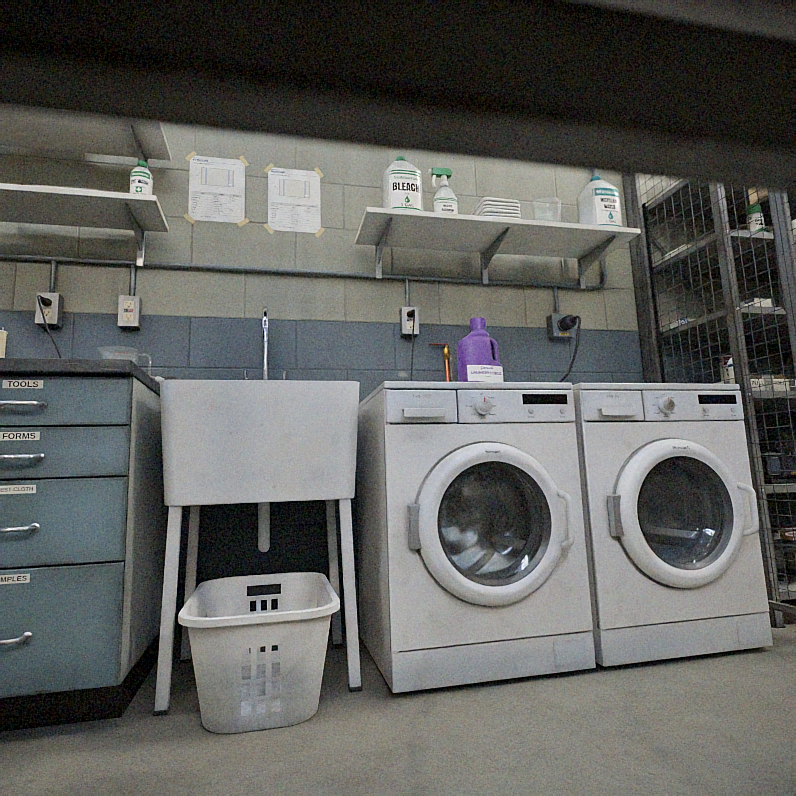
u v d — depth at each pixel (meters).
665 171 0.257
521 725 1.252
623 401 1.710
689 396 1.768
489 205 2.183
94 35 0.181
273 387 1.534
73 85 0.189
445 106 0.207
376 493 1.649
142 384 1.539
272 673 1.635
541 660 1.524
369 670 1.644
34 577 1.297
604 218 2.291
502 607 1.522
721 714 1.274
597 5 0.232
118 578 1.337
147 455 1.603
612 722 1.252
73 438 1.364
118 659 1.311
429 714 1.326
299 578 1.816
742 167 0.255
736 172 0.260
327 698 1.444
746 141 0.238
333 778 1.057
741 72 0.244
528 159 0.243
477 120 0.215
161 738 1.248
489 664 1.490
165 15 0.187
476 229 2.154
